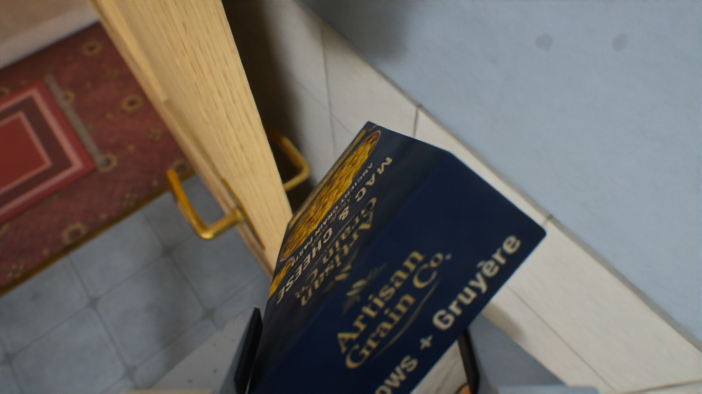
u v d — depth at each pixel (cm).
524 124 31.8
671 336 31.5
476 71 32.6
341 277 13.9
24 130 193.9
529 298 45.2
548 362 50.5
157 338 149.1
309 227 23.9
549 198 34.4
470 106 35.6
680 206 25.4
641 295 32.0
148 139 189.9
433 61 36.1
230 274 159.2
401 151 17.6
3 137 192.4
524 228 13.7
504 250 13.8
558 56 26.2
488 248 13.8
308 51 53.6
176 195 57.0
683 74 21.1
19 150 188.7
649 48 21.7
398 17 36.4
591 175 29.5
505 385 12.4
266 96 80.8
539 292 42.9
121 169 182.9
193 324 150.9
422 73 38.3
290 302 17.0
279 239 54.1
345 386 14.4
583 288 36.7
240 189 41.8
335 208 21.2
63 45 220.2
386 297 13.9
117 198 176.2
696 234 25.7
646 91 23.1
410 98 41.6
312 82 58.5
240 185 40.9
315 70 55.3
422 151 15.2
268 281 157.4
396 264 13.7
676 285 29.2
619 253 31.7
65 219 172.4
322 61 52.1
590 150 28.4
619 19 22.0
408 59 38.8
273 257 60.9
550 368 51.0
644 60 22.2
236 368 14.2
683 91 21.6
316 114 64.6
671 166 24.4
